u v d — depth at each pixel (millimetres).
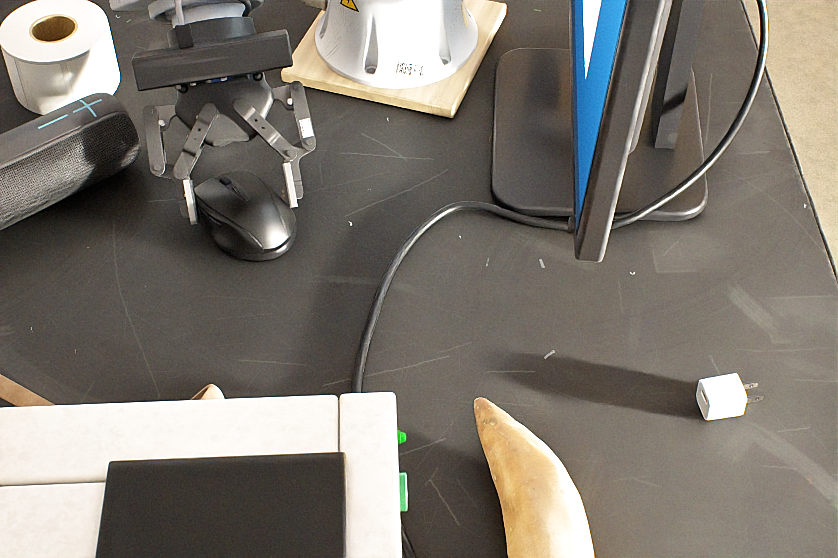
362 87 1269
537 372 1050
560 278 1118
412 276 1121
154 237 1155
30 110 1270
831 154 2479
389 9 1223
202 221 1168
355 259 1135
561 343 1070
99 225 1165
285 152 1139
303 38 1322
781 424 1014
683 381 1043
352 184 1198
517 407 1027
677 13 1116
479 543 946
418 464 992
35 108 1263
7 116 1265
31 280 1122
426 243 1147
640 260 1131
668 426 1014
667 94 1163
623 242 1145
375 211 1174
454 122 1254
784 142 1230
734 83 1288
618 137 889
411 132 1245
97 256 1140
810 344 1067
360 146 1232
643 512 962
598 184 921
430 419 1020
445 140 1237
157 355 1066
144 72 1049
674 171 1187
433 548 944
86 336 1080
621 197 1166
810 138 2510
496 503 969
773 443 1002
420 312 1094
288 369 1055
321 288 1113
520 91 1264
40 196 1143
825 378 1043
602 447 1001
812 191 2413
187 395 1038
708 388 1004
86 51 1228
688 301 1099
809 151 2486
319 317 1091
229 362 1060
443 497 972
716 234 1151
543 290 1109
